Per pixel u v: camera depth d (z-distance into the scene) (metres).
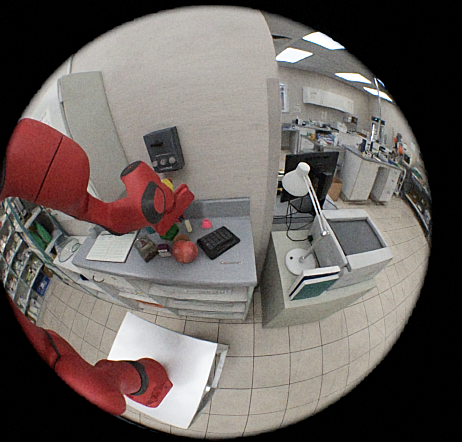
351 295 0.482
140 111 0.420
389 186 1.435
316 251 0.674
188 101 0.399
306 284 0.428
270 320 0.770
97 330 1.044
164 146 0.459
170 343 0.401
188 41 0.232
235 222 0.686
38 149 0.075
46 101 0.139
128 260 0.600
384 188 1.503
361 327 0.695
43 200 0.112
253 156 0.523
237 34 0.202
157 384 0.239
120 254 0.617
